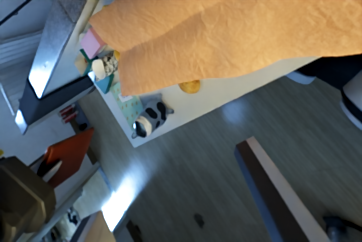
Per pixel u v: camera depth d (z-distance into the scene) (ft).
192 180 5.507
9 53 8.230
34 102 4.273
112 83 2.609
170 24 0.845
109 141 8.006
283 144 3.756
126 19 0.950
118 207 8.819
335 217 3.353
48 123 9.018
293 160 3.706
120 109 2.552
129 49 1.075
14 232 0.783
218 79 1.621
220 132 4.583
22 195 0.894
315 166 3.495
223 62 0.665
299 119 3.491
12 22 6.892
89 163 8.877
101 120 8.040
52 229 16.996
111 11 0.988
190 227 6.006
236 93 1.549
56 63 3.203
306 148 3.522
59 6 2.649
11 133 8.106
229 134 4.445
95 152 9.065
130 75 1.013
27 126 5.322
